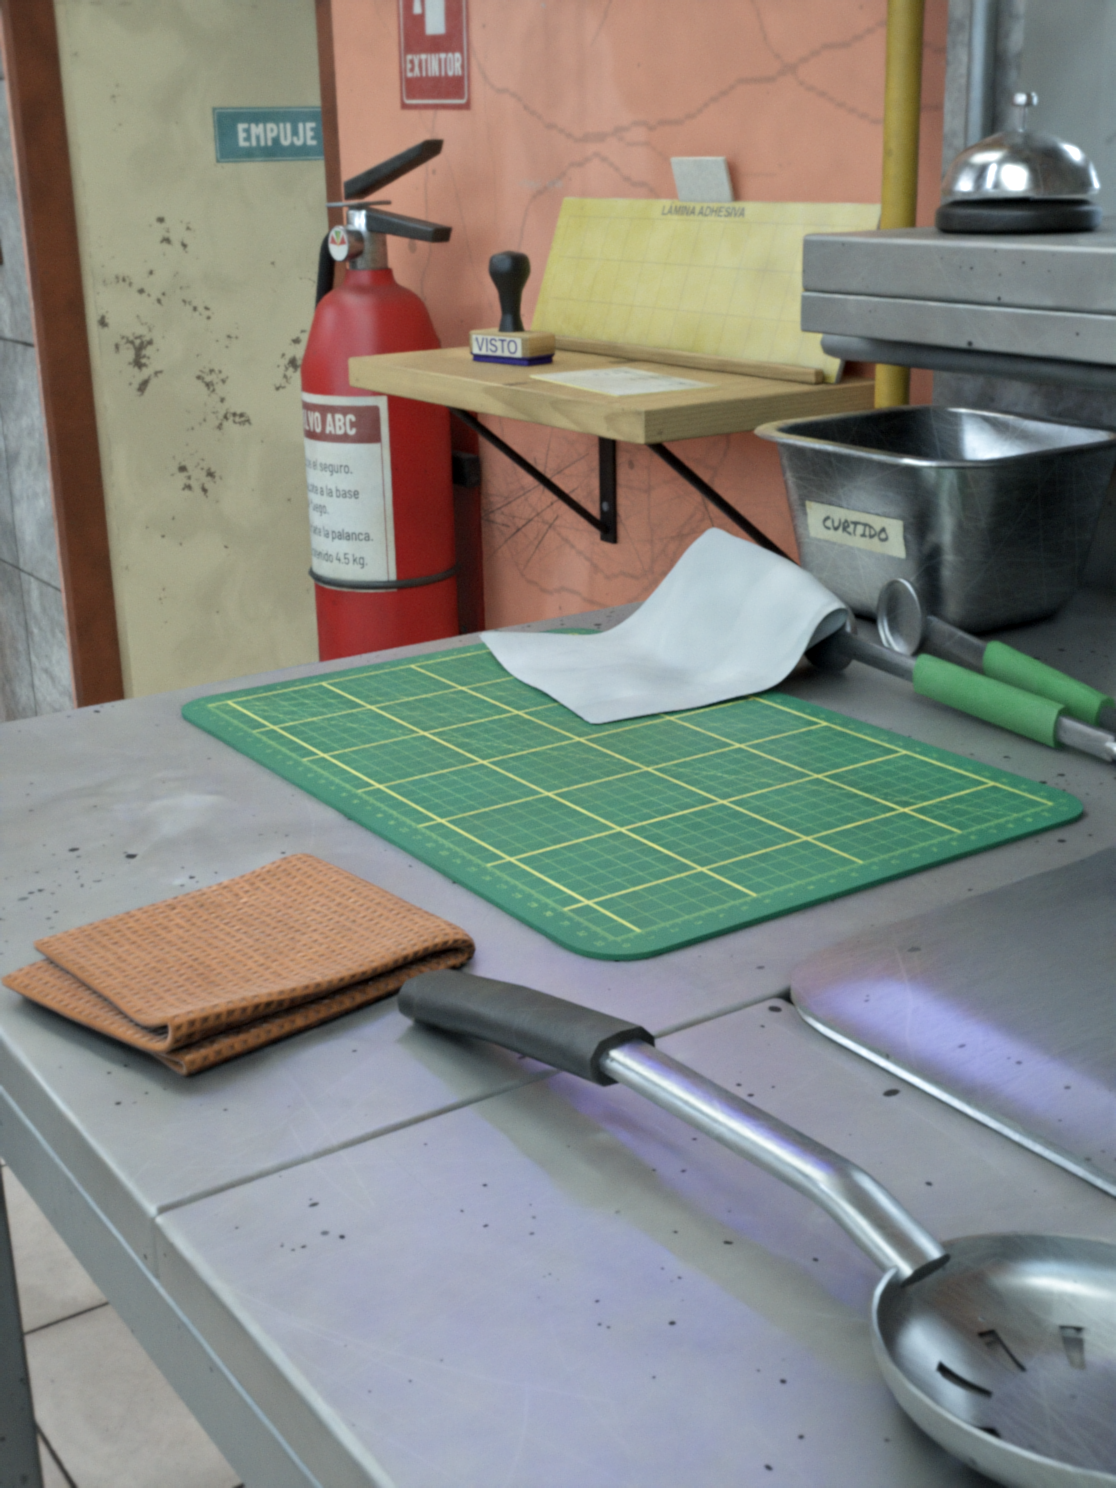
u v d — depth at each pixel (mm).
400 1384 390
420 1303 417
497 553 1637
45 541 2698
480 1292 421
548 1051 485
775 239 1230
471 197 1559
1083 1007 527
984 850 672
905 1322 392
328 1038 542
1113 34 1086
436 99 1572
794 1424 375
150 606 2677
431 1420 379
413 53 1589
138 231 2531
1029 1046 507
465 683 886
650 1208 452
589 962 588
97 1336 1828
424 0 1558
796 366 1182
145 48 2475
